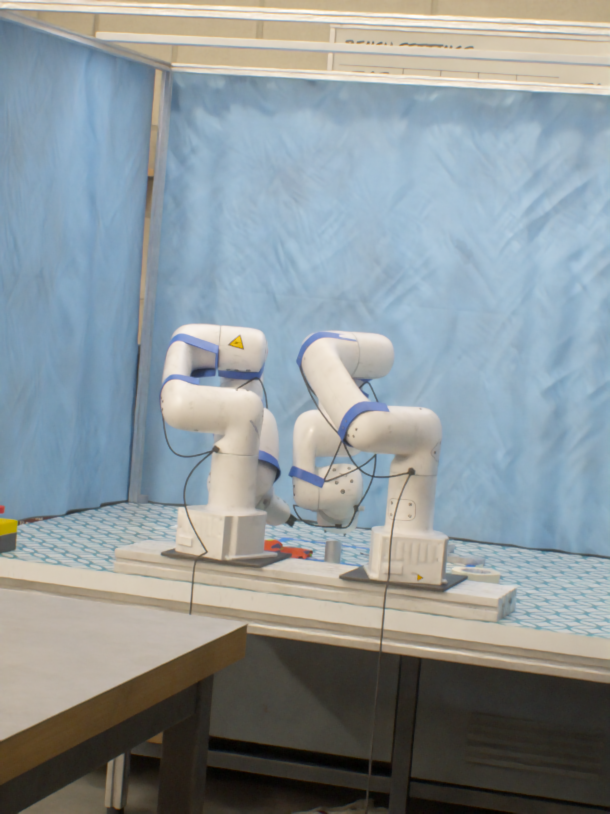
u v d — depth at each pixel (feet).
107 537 12.764
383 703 14.727
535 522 13.892
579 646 10.581
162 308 14.705
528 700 14.428
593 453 13.775
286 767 14.974
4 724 5.312
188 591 11.233
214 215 14.561
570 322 13.828
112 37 13.305
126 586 11.345
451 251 14.028
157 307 14.713
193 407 11.270
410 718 14.675
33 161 12.804
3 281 12.564
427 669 14.625
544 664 10.702
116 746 6.208
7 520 11.850
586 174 13.750
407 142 14.104
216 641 6.805
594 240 13.719
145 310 14.604
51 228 13.089
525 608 11.311
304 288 14.336
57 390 13.468
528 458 13.910
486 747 14.526
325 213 14.306
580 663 10.616
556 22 10.496
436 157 14.045
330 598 11.026
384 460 14.249
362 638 11.003
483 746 14.532
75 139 13.363
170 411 11.293
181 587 11.245
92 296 13.861
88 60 13.422
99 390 14.073
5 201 12.466
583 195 13.762
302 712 14.902
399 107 14.087
